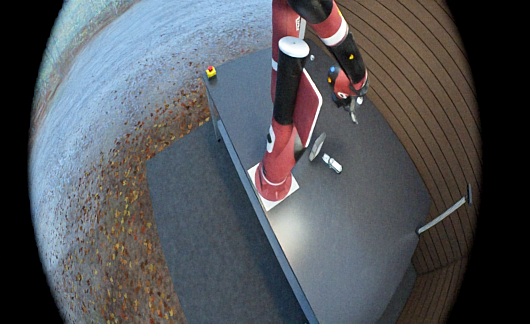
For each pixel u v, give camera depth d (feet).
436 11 1.247
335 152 3.217
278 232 2.570
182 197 5.435
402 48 2.727
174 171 5.857
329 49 1.299
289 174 2.911
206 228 5.020
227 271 4.483
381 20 2.941
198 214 5.204
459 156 1.793
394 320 3.257
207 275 4.402
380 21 2.986
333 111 3.720
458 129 1.702
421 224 2.408
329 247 2.436
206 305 4.009
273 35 1.723
